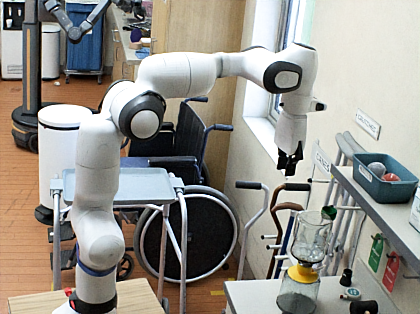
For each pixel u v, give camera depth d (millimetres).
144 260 3146
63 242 3589
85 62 6536
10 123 5301
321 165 2391
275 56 1513
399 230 1521
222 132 3821
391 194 1645
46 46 6451
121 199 2370
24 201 4003
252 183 2666
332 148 2308
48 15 4449
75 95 6218
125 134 1342
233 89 3716
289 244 2567
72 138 3582
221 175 3946
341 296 1933
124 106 1331
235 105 3724
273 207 2421
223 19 3519
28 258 3385
